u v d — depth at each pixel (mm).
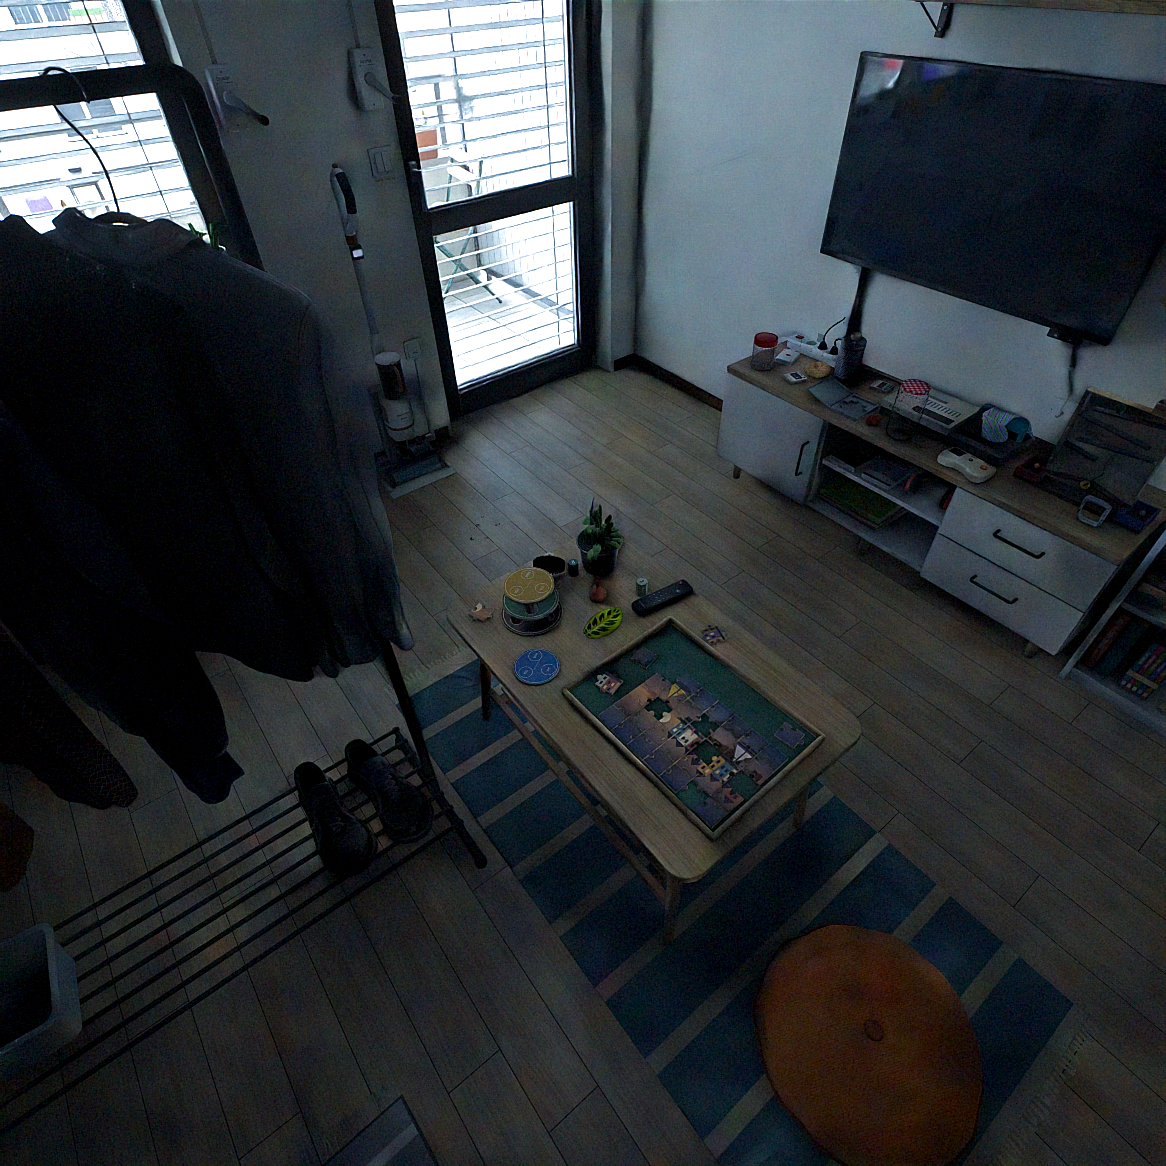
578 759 1421
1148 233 1690
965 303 2190
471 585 2468
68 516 714
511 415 3307
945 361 2325
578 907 1653
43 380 816
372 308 2521
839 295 2529
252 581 959
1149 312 1829
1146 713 1959
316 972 1567
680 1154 1324
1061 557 1890
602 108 2830
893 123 2039
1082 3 1547
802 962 1441
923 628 2276
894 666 2165
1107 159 1689
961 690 2093
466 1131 1356
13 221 688
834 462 2436
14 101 672
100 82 702
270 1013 1510
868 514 2424
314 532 1033
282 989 1544
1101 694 2057
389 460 2992
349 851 1544
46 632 1092
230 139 2084
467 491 2875
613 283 3290
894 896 1656
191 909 1523
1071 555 1866
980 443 2090
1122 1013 1477
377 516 992
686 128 2737
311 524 1022
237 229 846
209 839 1640
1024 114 1780
